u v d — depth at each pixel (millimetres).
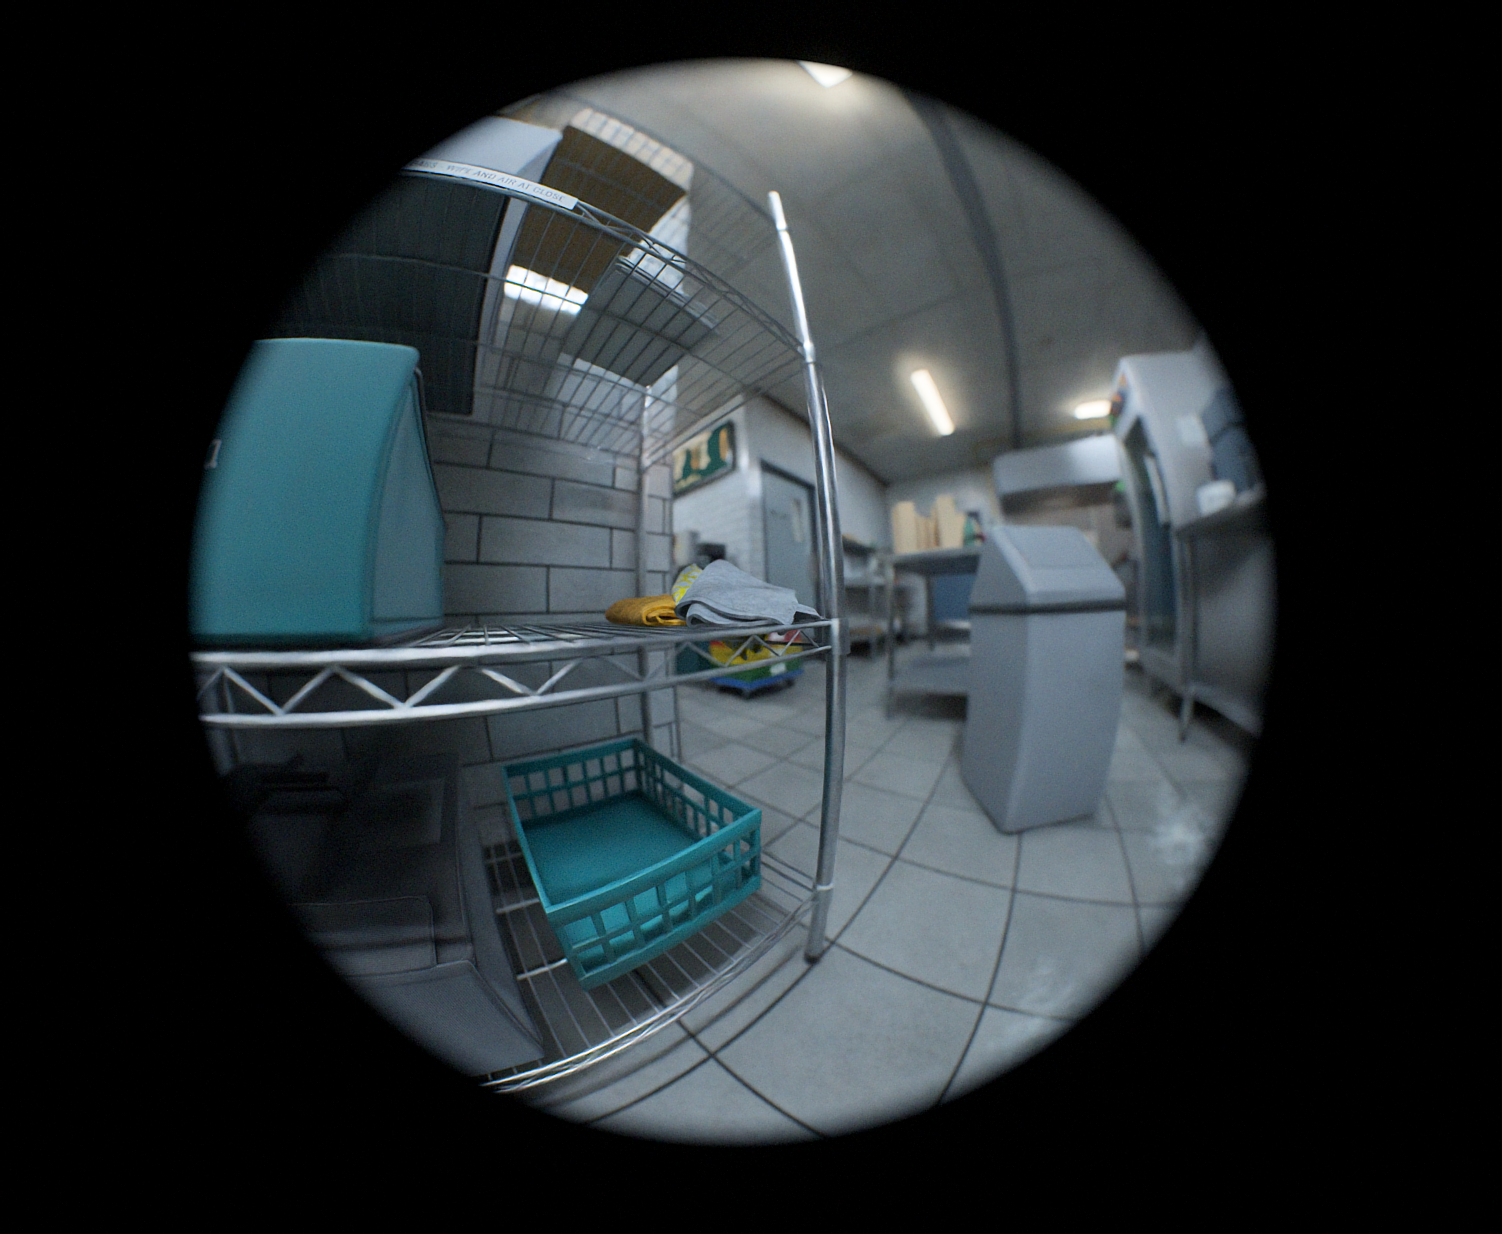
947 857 544
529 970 279
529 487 596
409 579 190
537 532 611
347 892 89
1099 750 472
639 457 729
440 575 379
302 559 72
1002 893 379
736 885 334
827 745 364
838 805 356
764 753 1301
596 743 678
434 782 308
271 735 190
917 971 280
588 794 538
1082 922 211
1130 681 1238
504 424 546
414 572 208
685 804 491
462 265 163
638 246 190
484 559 533
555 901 297
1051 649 538
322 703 285
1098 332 1113
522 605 587
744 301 289
